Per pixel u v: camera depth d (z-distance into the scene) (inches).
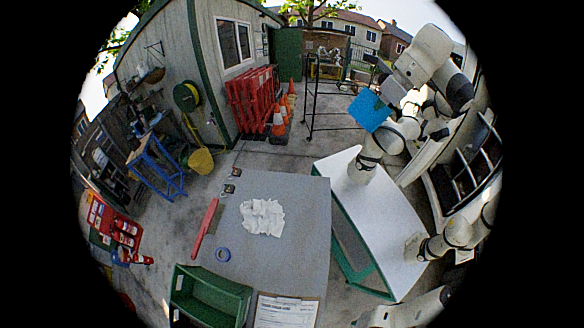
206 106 52.01
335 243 36.10
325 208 19.52
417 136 14.78
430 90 29.33
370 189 24.30
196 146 78.19
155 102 49.02
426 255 8.38
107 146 30.96
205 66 37.80
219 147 75.13
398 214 19.54
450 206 21.77
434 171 36.11
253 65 81.54
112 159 38.42
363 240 17.94
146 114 46.12
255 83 53.47
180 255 33.97
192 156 61.41
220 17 30.26
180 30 20.73
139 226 35.31
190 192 55.62
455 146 23.45
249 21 53.56
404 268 11.64
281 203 20.42
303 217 18.75
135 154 26.69
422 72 4.57
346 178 26.56
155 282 19.09
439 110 8.74
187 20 18.07
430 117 12.24
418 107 41.29
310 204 20.13
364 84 133.52
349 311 20.45
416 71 4.94
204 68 37.72
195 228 43.71
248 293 9.63
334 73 185.75
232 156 71.50
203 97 48.03
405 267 11.70
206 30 28.21
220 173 63.69
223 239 16.24
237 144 78.15
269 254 15.13
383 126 15.26
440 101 7.41
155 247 32.44
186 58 31.99
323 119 94.41
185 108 44.38
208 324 3.94
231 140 72.47
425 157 23.12
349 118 96.42
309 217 18.70
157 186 56.65
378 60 7.78
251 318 7.98
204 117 57.52
